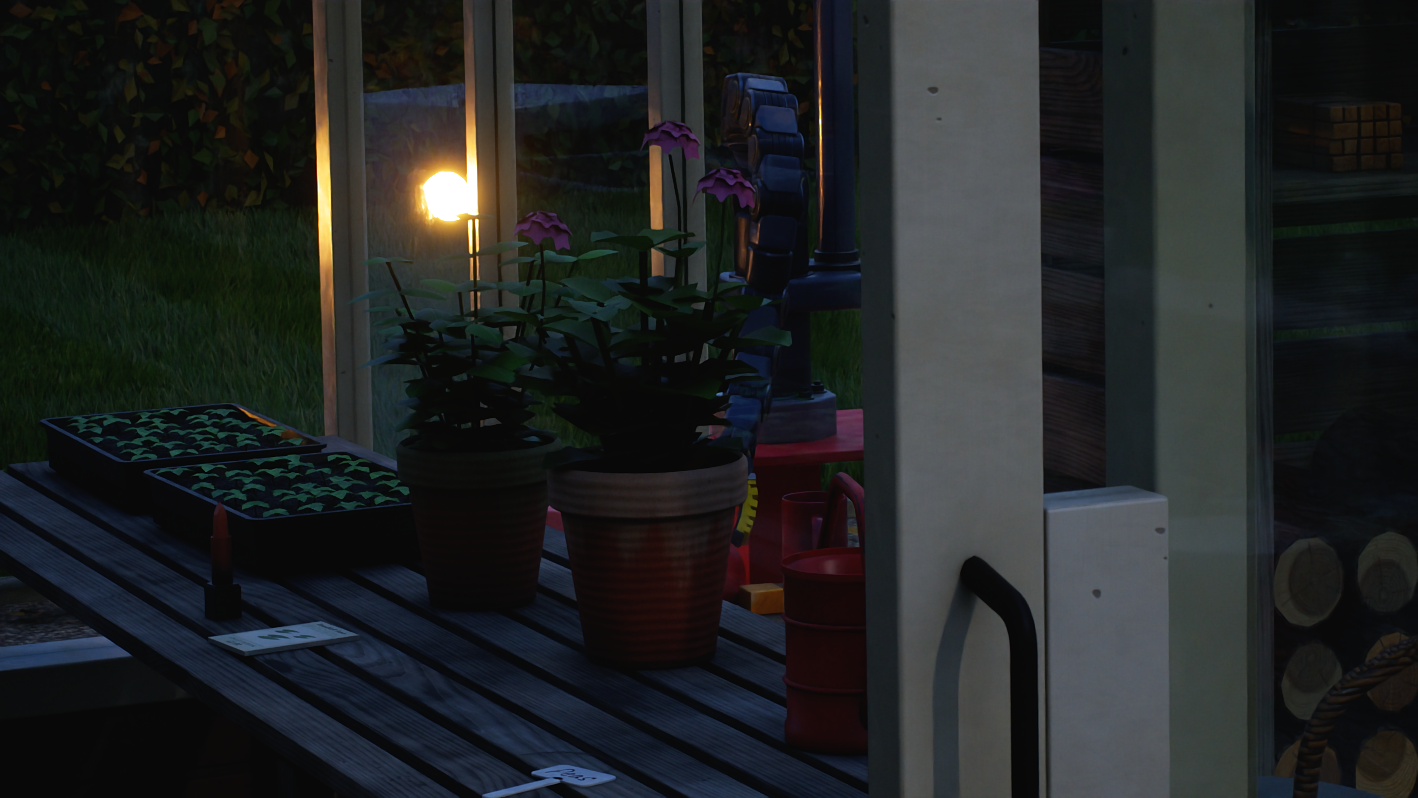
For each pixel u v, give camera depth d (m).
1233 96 1.851
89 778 4.698
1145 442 1.859
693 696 3.365
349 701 3.376
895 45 1.707
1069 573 1.763
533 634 3.623
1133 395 1.867
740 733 3.230
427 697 3.383
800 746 3.168
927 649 1.739
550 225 3.522
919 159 1.716
